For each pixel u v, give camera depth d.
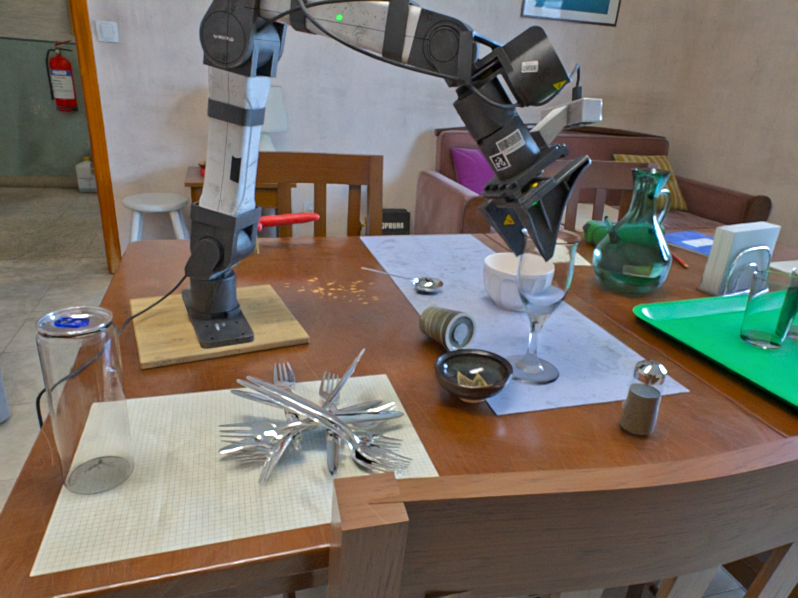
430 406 0.676
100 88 2.733
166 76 2.794
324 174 1.442
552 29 3.276
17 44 4.352
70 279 2.948
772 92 3.123
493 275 0.934
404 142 3.264
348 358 0.772
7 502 0.496
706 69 3.530
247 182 0.745
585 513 0.325
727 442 0.650
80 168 4.606
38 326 0.457
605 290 1.092
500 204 0.664
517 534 0.323
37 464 0.541
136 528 0.476
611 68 3.474
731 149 3.385
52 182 4.746
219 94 0.691
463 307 0.962
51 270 3.045
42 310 2.589
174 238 3.087
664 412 0.699
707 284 1.114
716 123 3.477
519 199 0.630
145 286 0.959
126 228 2.997
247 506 0.507
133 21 2.674
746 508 0.361
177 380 0.693
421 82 3.167
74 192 4.655
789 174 3.051
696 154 3.633
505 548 0.326
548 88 0.609
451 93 3.239
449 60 0.604
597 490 0.320
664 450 0.627
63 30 4.402
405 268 1.129
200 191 2.633
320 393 0.662
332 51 2.973
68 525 0.475
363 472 0.559
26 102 4.501
